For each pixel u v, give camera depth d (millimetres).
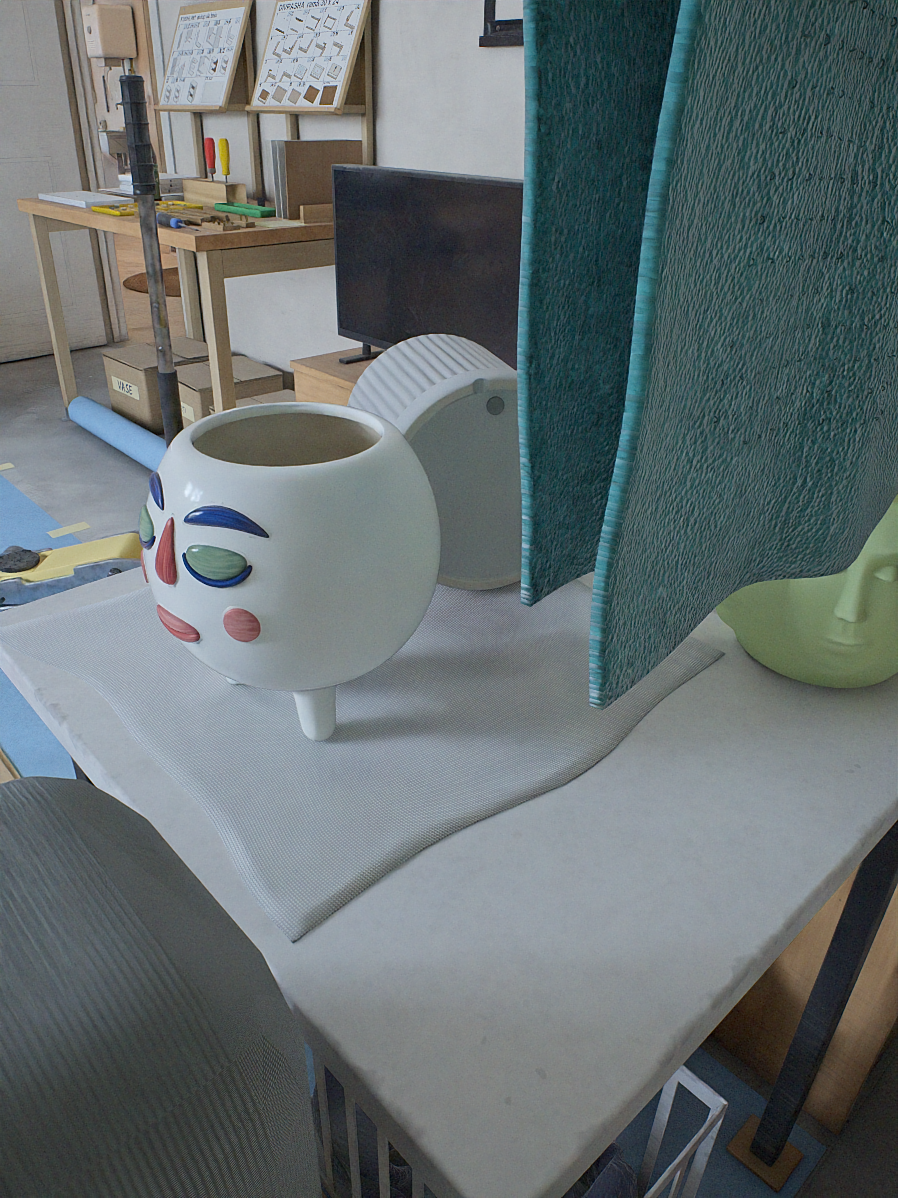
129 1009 190
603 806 437
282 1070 205
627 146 242
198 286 3417
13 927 205
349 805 432
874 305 269
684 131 178
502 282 1887
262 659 415
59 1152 169
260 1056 200
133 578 632
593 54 221
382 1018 332
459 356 613
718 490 259
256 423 486
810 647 492
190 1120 183
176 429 1855
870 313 270
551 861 404
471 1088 308
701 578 273
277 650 410
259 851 404
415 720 494
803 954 971
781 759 471
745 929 372
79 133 3833
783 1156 995
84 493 2661
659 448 226
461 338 681
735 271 221
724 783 453
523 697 515
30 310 3931
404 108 2295
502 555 614
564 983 347
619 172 244
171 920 216
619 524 213
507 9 1957
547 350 255
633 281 267
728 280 221
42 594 2001
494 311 1933
